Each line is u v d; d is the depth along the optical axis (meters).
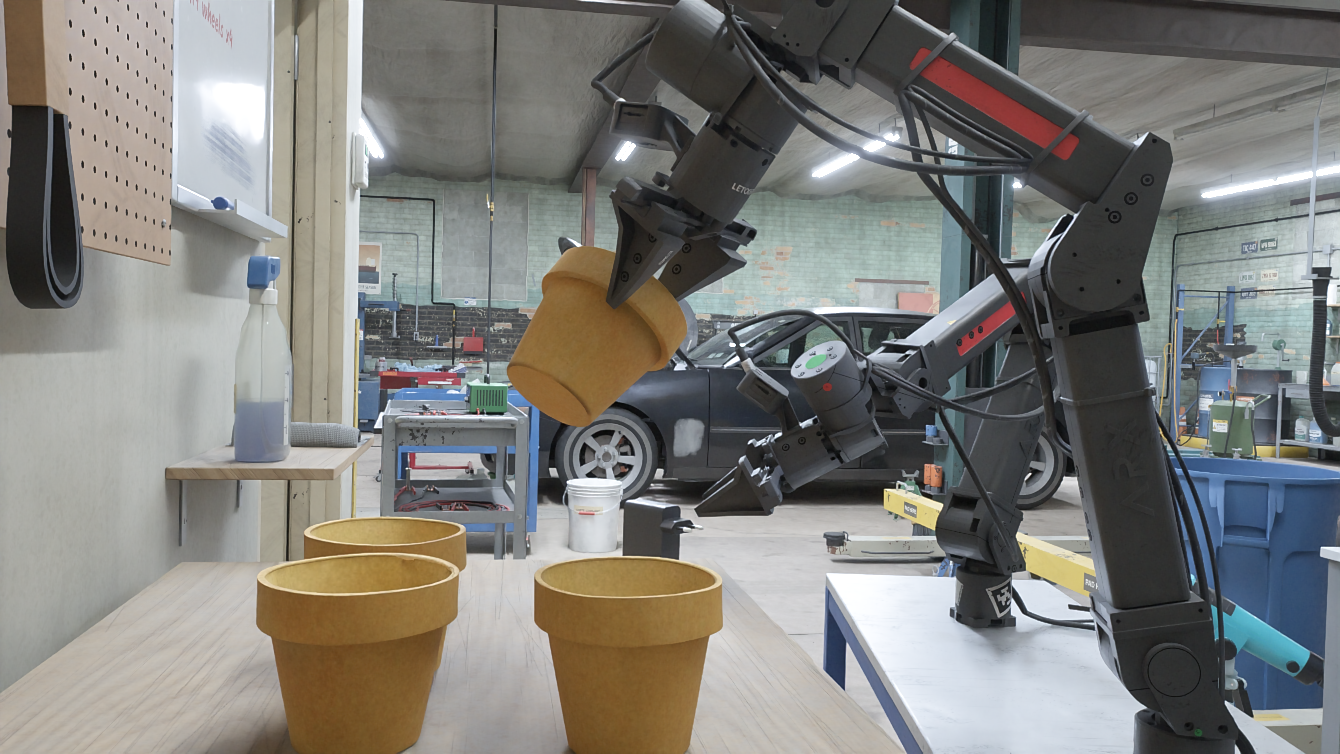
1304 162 11.464
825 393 1.035
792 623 4.405
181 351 1.294
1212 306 14.461
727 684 0.798
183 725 0.688
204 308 1.392
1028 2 6.428
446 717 0.714
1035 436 1.196
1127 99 8.426
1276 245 13.318
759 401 1.075
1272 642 2.558
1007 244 5.896
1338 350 12.328
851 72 0.725
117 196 0.910
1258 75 7.817
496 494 4.412
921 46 0.711
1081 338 0.699
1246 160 10.844
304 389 2.690
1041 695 0.946
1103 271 0.680
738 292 14.216
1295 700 3.426
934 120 0.731
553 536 6.198
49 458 0.915
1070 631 1.167
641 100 8.420
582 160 12.464
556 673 0.658
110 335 1.053
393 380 8.559
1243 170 11.425
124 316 1.091
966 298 1.178
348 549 0.753
